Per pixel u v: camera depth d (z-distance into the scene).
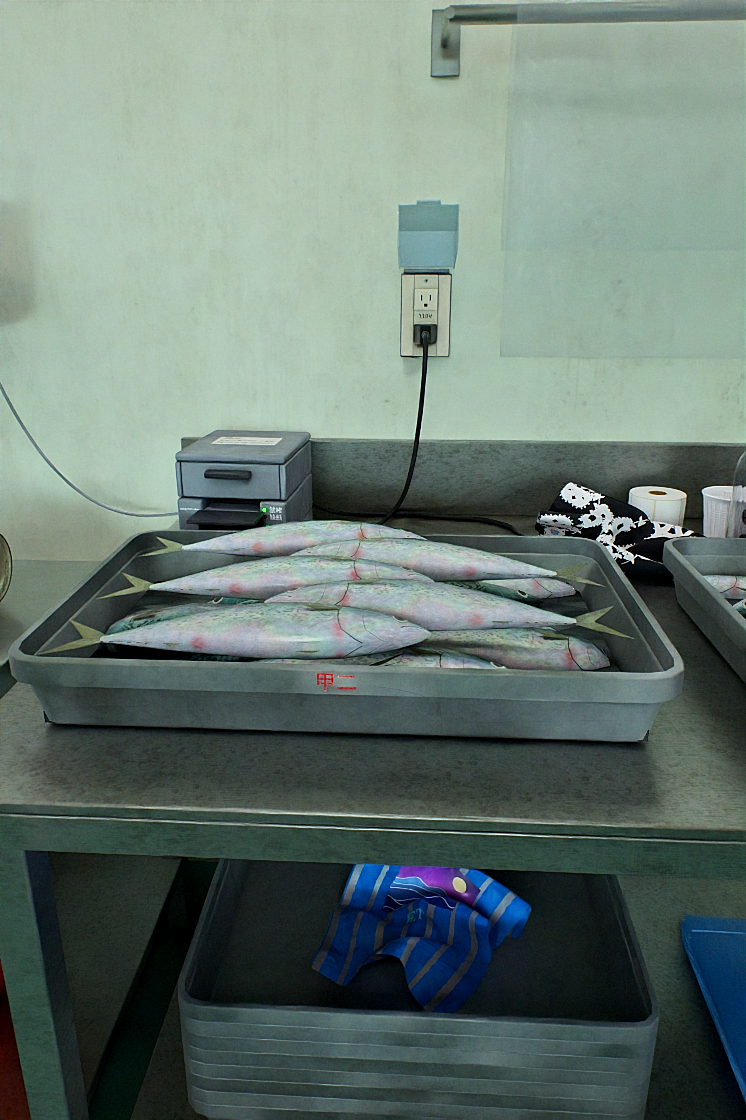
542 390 1.268
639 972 0.979
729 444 1.257
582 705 0.651
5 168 1.209
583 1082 0.927
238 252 1.228
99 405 1.318
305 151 1.177
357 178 1.185
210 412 1.311
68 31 1.145
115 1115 1.241
